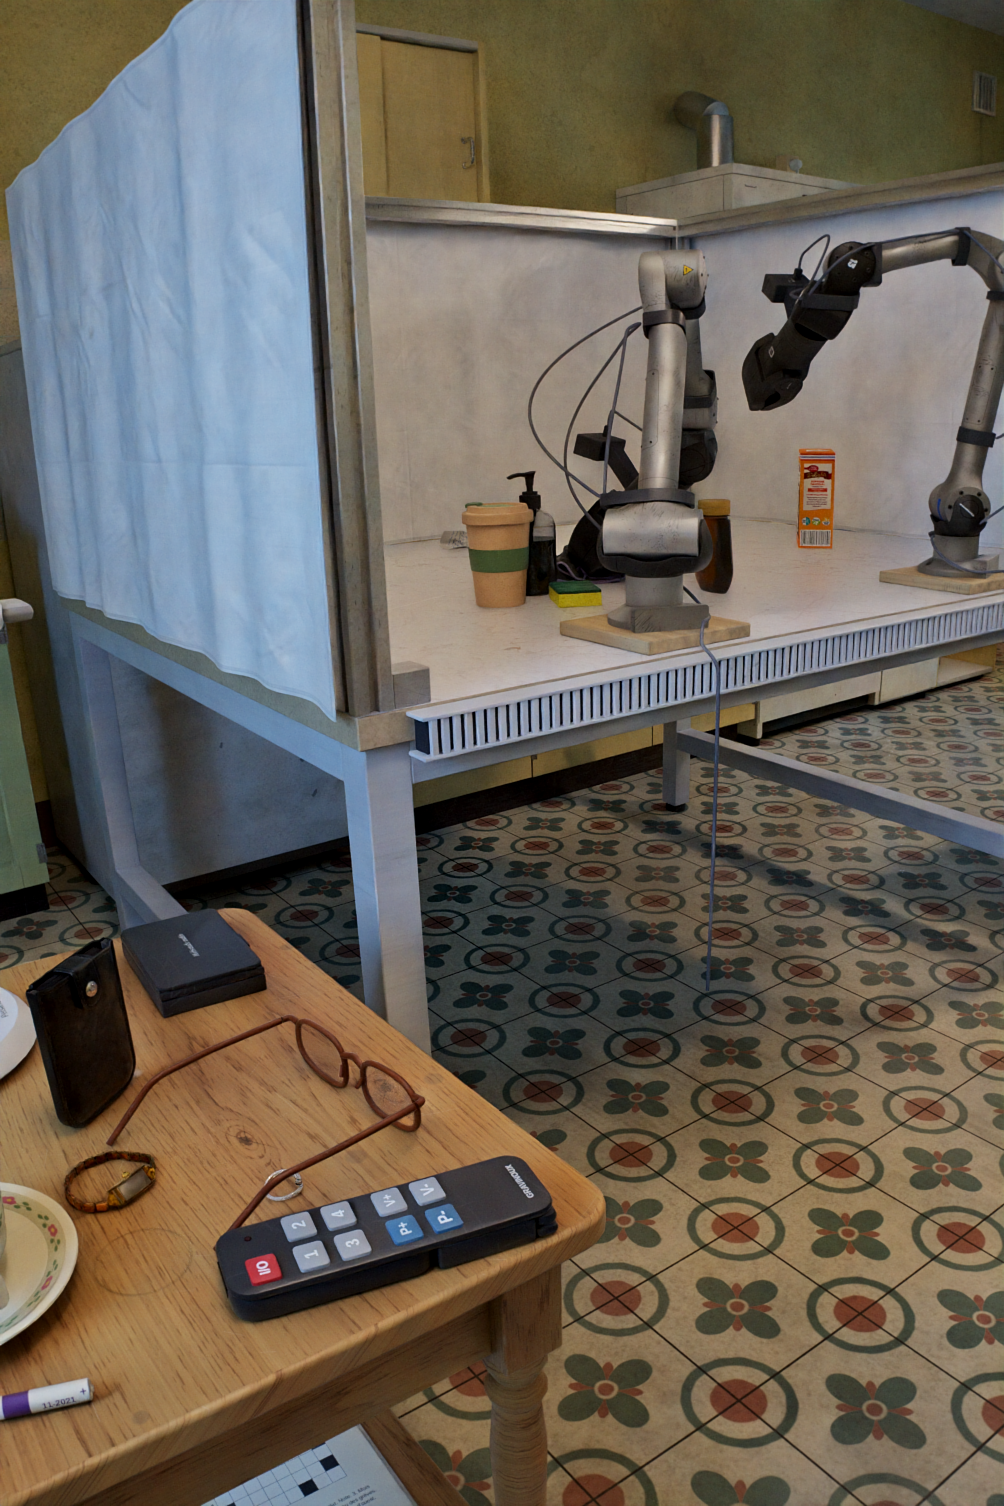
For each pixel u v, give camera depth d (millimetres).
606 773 3032
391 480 2201
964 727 3407
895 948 2072
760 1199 1427
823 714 3454
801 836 2623
